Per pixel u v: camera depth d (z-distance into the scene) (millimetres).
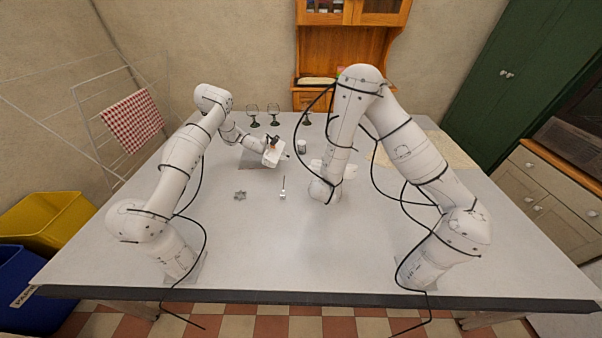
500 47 1486
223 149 1180
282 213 838
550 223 1110
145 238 434
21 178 1160
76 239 742
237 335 1085
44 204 1244
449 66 1811
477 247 417
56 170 1325
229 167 1057
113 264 674
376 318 1148
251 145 936
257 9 1545
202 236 755
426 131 1350
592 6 1013
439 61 1783
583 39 1044
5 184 1098
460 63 1792
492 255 709
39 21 1229
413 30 1626
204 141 566
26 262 951
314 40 1658
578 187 995
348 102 414
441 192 459
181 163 506
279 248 722
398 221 813
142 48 1741
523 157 1245
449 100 2033
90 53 1525
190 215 826
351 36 1636
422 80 1899
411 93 1988
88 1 1505
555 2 1158
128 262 680
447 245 459
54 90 1308
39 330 1017
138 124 1411
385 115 449
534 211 1182
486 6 1515
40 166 1244
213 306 1185
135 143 1384
